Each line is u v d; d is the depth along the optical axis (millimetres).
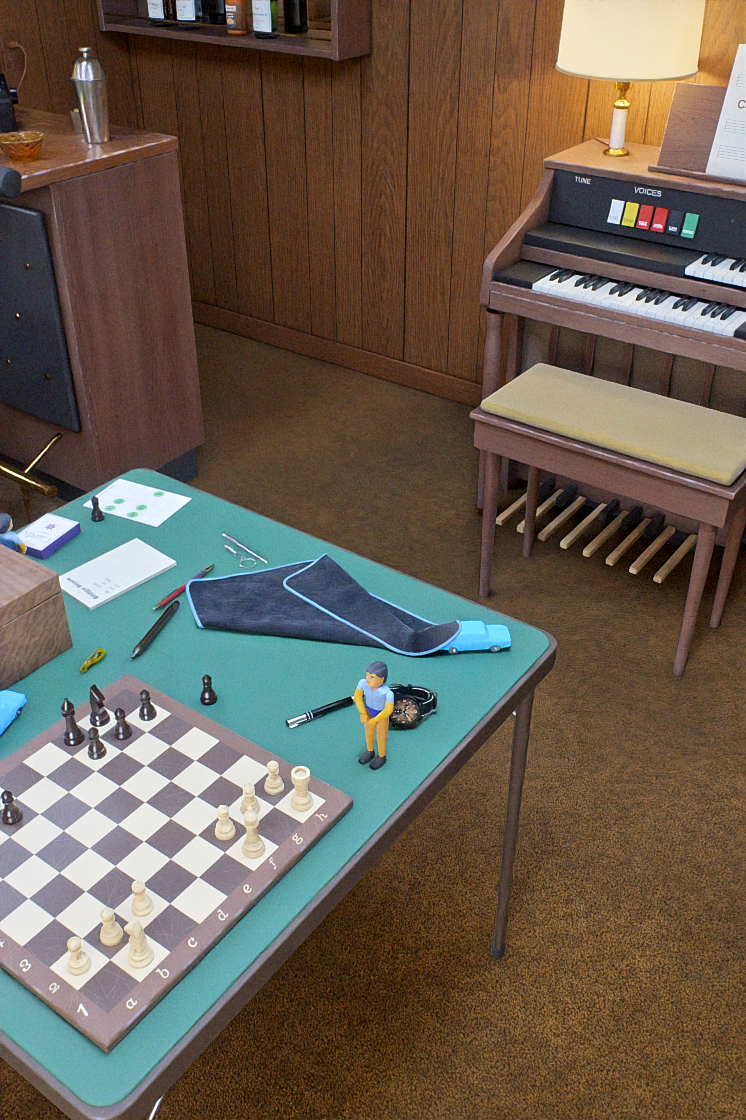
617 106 2746
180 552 1676
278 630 1493
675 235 2661
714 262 2564
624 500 3050
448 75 3208
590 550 2850
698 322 2445
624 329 2545
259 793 1233
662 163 2712
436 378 3751
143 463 3091
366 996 1819
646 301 2552
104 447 2943
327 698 1391
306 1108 1658
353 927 1935
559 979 1847
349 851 1180
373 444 3485
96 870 1140
